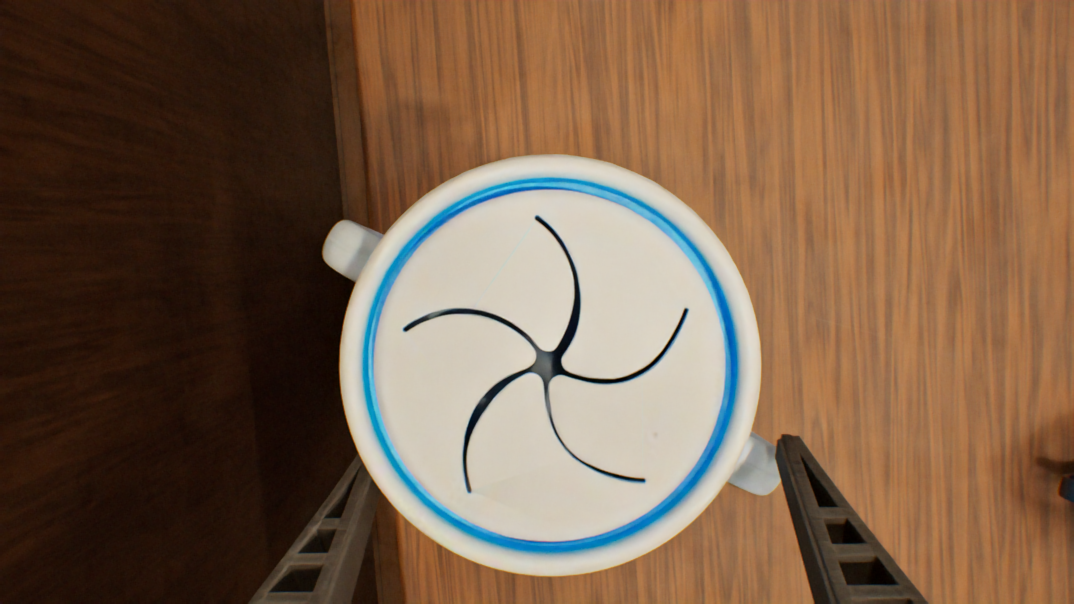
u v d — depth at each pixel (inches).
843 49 18.98
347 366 6.23
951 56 18.91
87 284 22.41
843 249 19.41
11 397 19.09
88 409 22.07
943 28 18.86
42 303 20.44
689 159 19.34
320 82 46.47
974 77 18.94
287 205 39.35
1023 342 19.47
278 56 39.54
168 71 28.02
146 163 26.08
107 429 22.91
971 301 19.42
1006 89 18.94
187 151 29.04
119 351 23.77
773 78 19.10
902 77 18.99
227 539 30.20
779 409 19.82
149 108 26.52
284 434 36.85
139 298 25.08
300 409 39.25
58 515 20.53
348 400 6.23
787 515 20.06
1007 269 19.32
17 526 19.02
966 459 19.77
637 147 19.35
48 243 20.84
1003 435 19.69
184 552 26.87
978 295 19.40
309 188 43.03
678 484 6.16
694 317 6.11
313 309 42.32
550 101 19.32
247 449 32.58
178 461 26.86
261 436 34.12
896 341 19.57
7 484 18.78
